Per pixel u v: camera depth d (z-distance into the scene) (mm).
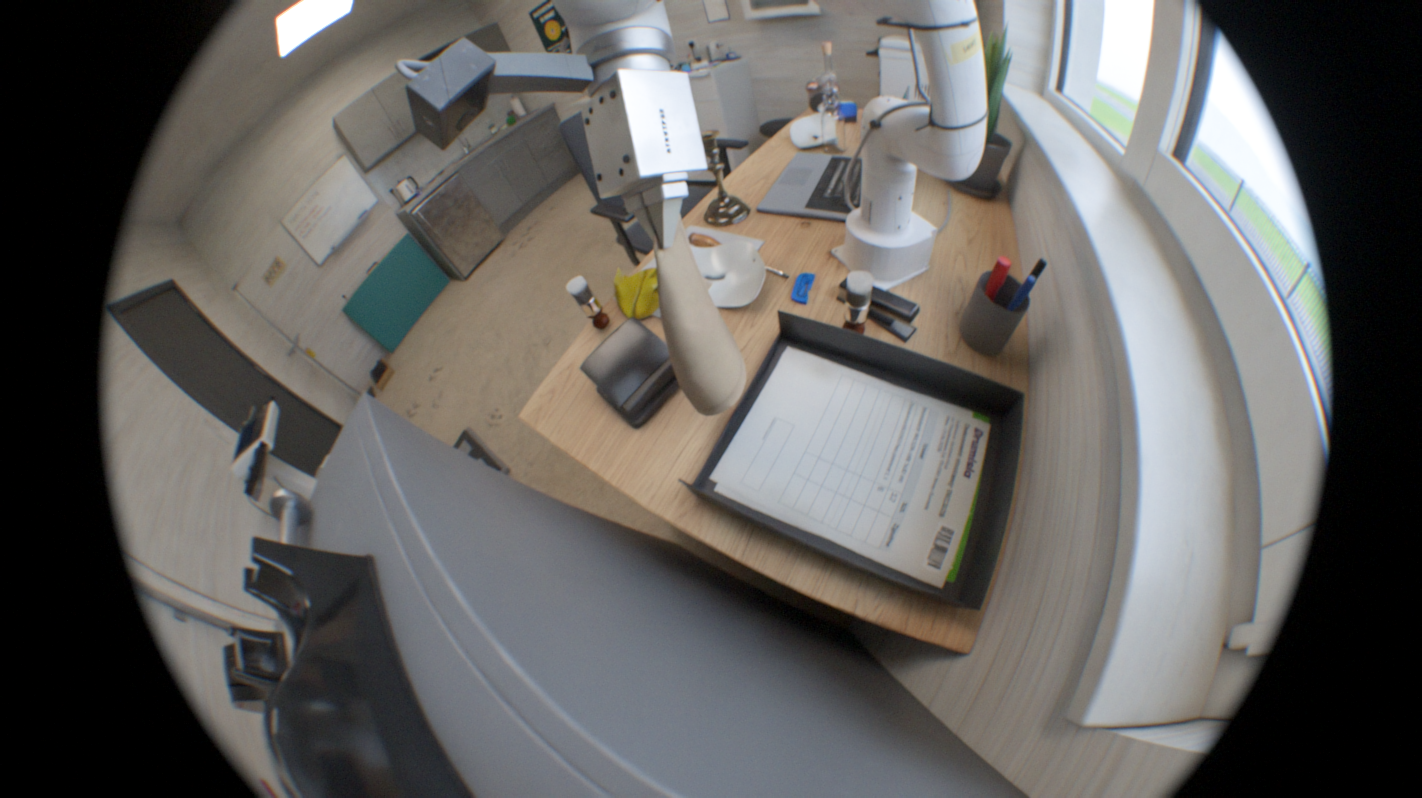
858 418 397
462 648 96
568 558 273
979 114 202
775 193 682
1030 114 380
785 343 481
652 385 452
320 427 1263
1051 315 326
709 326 316
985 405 355
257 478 365
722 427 439
